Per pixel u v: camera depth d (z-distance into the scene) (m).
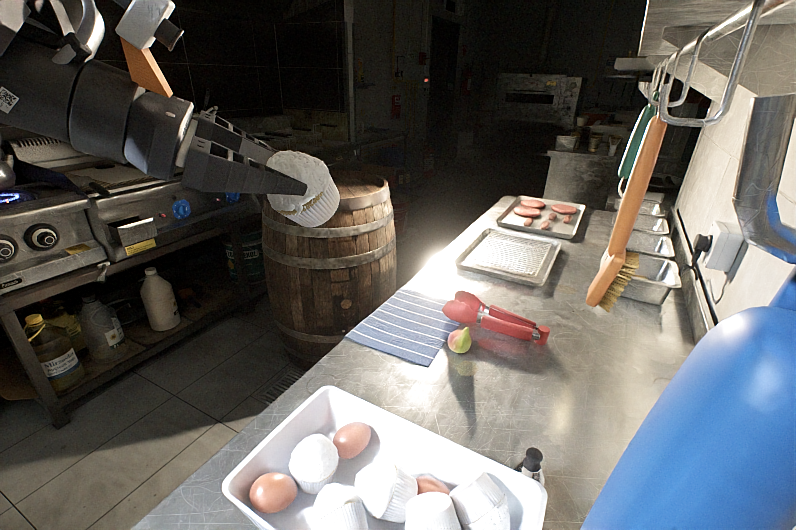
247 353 2.099
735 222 0.833
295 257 1.628
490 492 0.432
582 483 0.520
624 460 0.097
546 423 0.609
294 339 1.856
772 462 0.062
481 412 0.626
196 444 1.582
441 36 7.751
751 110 0.059
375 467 0.454
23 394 1.590
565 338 0.810
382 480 0.439
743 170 0.061
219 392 1.840
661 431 0.081
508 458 0.551
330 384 0.675
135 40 0.248
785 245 0.061
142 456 1.527
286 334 1.878
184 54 2.519
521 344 0.788
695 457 0.071
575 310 0.909
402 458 0.531
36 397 1.601
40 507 1.342
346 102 3.023
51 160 1.861
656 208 1.485
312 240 1.590
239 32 2.825
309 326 1.770
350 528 0.403
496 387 0.677
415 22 4.912
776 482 0.063
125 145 0.264
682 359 0.757
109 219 1.637
